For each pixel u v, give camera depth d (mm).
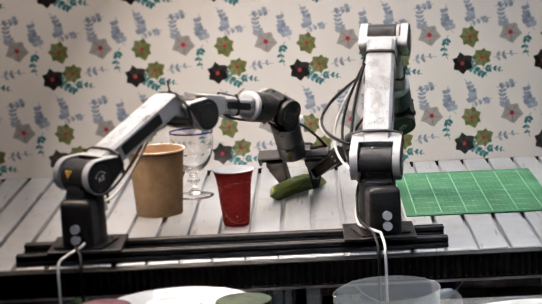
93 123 3638
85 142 3647
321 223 3076
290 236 2912
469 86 3672
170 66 3621
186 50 3615
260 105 3135
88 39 3597
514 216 3079
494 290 4647
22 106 3620
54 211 3288
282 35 3621
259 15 3608
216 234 2917
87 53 3604
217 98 3040
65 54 3601
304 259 2804
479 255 2805
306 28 3621
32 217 3223
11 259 2866
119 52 3607
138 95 3631
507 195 3268
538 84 3680
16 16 3576
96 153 2845
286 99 3195
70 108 3628
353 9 3618
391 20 3628
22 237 3042
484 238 2904
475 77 3668
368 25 3003
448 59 3655
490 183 3399
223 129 3659
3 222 3184
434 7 3628
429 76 3661
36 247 2888
